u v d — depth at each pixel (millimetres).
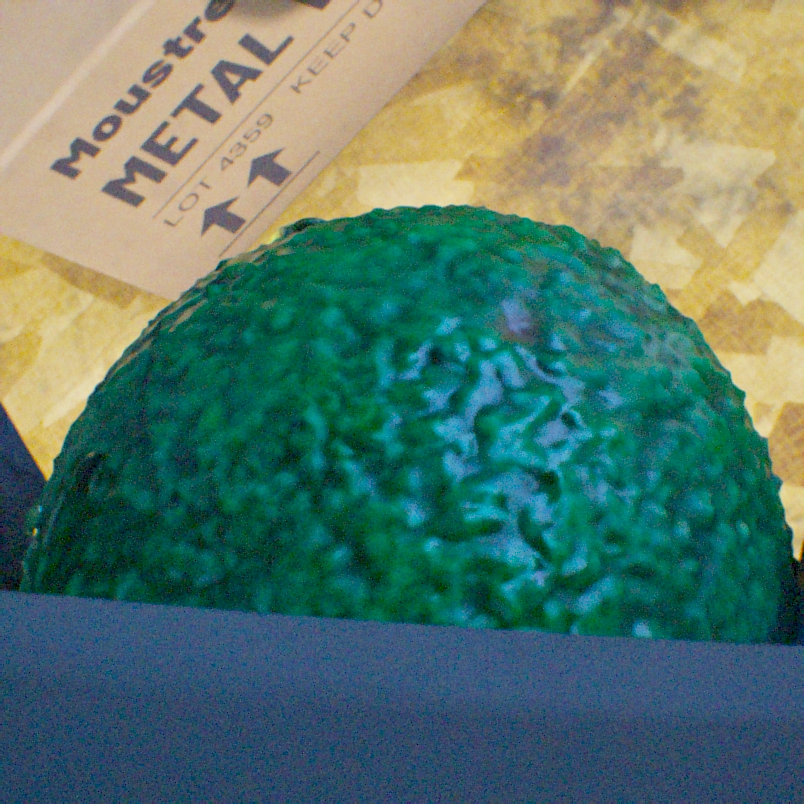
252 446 120
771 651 76
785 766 67
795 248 498
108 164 472
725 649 76
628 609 118
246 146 513
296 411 120
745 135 508
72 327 588
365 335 122
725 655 75
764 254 501
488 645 75
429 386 119
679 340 130
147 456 126
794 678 74
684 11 521
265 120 510
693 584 122
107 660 71
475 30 546
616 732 69
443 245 127
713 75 515
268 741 66
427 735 67
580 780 65
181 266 543
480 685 71
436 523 115
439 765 65
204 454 121
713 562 123
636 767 66
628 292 131
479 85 543
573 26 534
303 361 122
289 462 119
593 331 124
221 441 121
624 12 528
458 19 541
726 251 506
